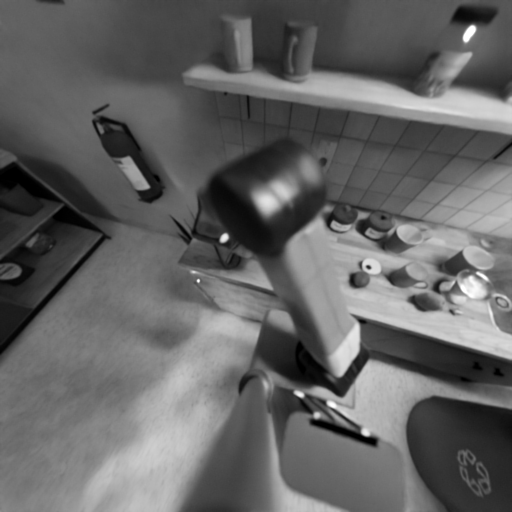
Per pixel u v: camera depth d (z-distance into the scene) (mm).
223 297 1087
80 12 618
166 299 1617
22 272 1530
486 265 680
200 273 821
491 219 804
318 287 227
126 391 1291
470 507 810
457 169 682
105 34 649
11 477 1081
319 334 264
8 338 1405
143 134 960
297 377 480
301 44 433
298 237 186
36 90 920
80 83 825
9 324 1331
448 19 436
